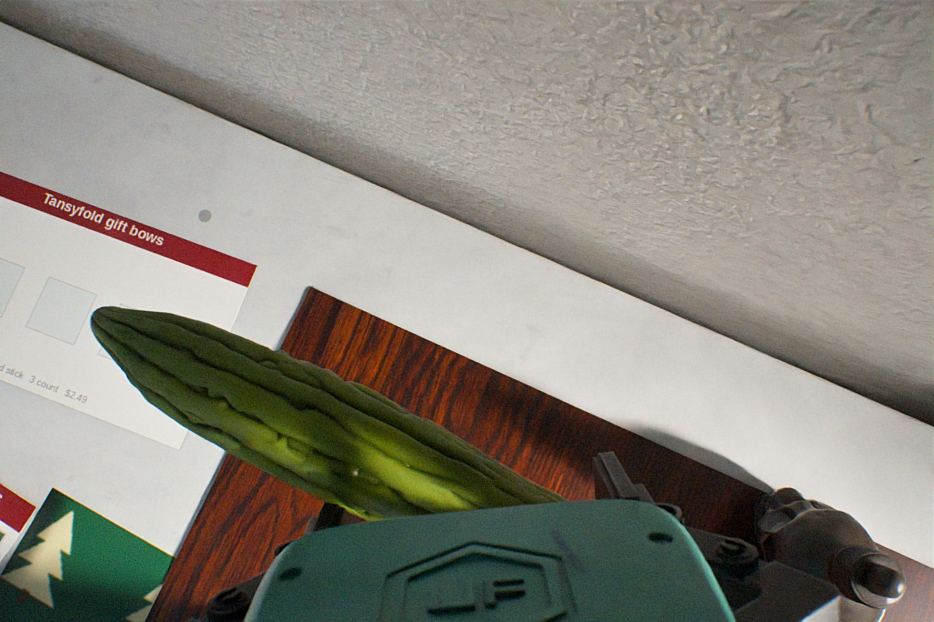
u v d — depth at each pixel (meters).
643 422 0.431
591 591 0.146
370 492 0.224
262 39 0.383
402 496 0.225
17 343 0.446
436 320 0.444
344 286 0.449
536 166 0.382
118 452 0.434
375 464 0.223
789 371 0.434
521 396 0.434
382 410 0.232
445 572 0.160
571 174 0.372
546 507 0.185
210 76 0.474
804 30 0.210
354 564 0.167
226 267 0.452
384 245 0.454
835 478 0.423
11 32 0.485
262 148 0.467
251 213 0.459
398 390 0.436
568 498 0.423
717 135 0.280
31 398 0.441
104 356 0.444
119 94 0.475
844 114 0.237
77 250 0.456
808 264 0.350
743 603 0.187
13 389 0.442
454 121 0.374
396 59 0.338
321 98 0.425
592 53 0.266
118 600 0.419
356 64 0.361
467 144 0.394
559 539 0.168
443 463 0.227
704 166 0.306
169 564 0.422
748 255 0.370
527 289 0.447
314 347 0.442
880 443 0.426
